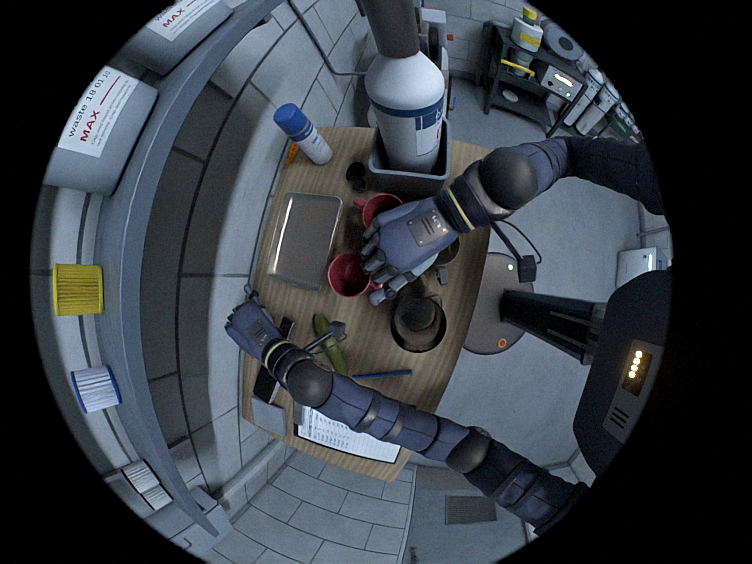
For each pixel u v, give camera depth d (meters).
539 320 0.566
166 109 0.082
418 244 0.238
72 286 0.073
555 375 0.975
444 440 0.252
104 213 0.128
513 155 0.157
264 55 0.310
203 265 0.400
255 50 0.279
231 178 0.407
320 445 0.517
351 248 0.501
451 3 0.433
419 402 0.449
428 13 0.371
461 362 1.207
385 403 0.281
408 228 0.241
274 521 0.556
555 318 0.465
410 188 0.408
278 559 0.281
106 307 0.109
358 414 0.261
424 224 0.234
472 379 1.179
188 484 0.304
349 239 0.503
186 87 0.084
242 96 0.331
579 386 0.871
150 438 0.098
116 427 0.154
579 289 0.946
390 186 0.421
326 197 0.495
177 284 0.341
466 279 0.430
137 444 0.137
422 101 0.183
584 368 0.874
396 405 0.282
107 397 0.099
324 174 0.524
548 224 1.037
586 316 0.311
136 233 0.096
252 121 0.394
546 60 0.363
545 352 1.023
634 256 0.552
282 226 0.545
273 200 0.565
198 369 0.416
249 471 0.606
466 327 0.427
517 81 0.882
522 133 1.057
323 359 0.517
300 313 0.535
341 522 0.651
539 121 0.899
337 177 0.514
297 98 0.496
